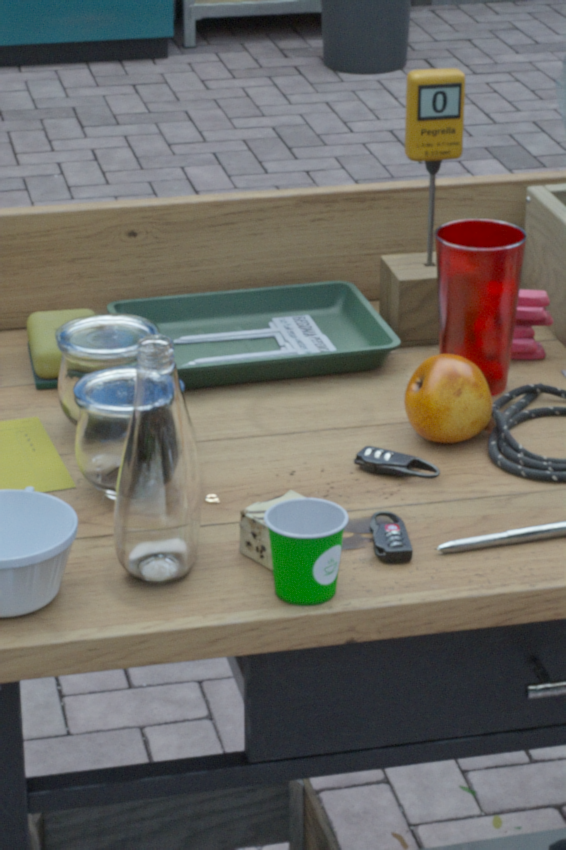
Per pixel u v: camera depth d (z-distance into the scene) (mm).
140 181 5258
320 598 1497
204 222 1985
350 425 1787
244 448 1743
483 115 5820
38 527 1532
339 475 1696
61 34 6223
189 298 1989
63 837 2099
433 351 1941
